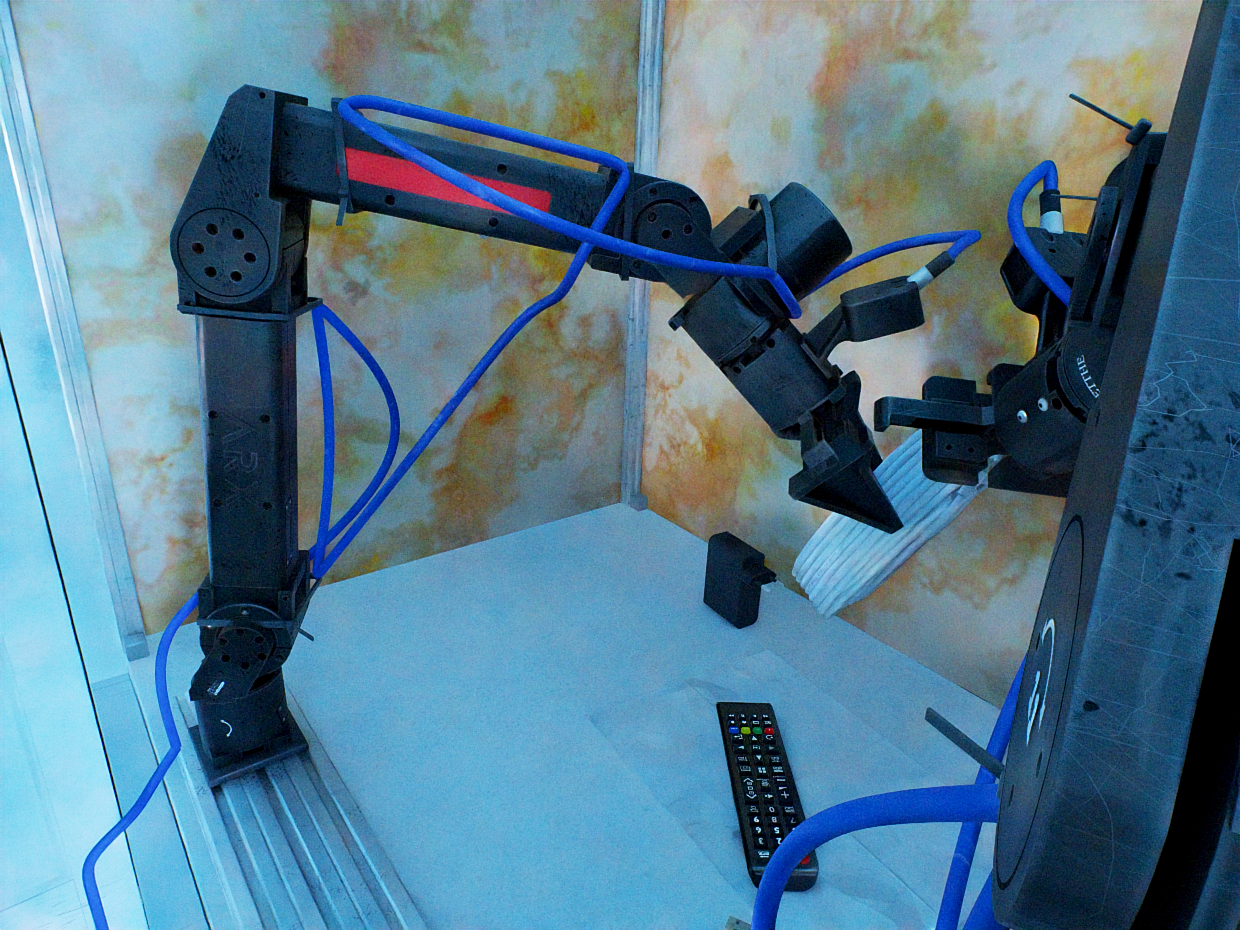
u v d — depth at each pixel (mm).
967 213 670
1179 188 84
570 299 969
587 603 879
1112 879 80
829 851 580
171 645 781
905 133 700
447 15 779
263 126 429
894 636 817
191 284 453
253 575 542
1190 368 78
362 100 439
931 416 425
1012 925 93
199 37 665
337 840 537
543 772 642
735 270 463
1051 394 372
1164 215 89
